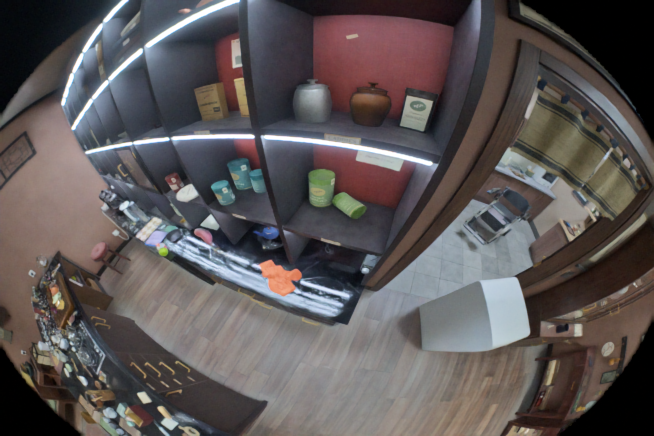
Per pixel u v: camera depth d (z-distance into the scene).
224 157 0.721
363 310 1.569
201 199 0.729
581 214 1.099
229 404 0.668
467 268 1.834
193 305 1.523
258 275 0.938
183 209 1.008
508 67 0.146
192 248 1.040
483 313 0.758
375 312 1.551
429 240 0.843
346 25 0.202
